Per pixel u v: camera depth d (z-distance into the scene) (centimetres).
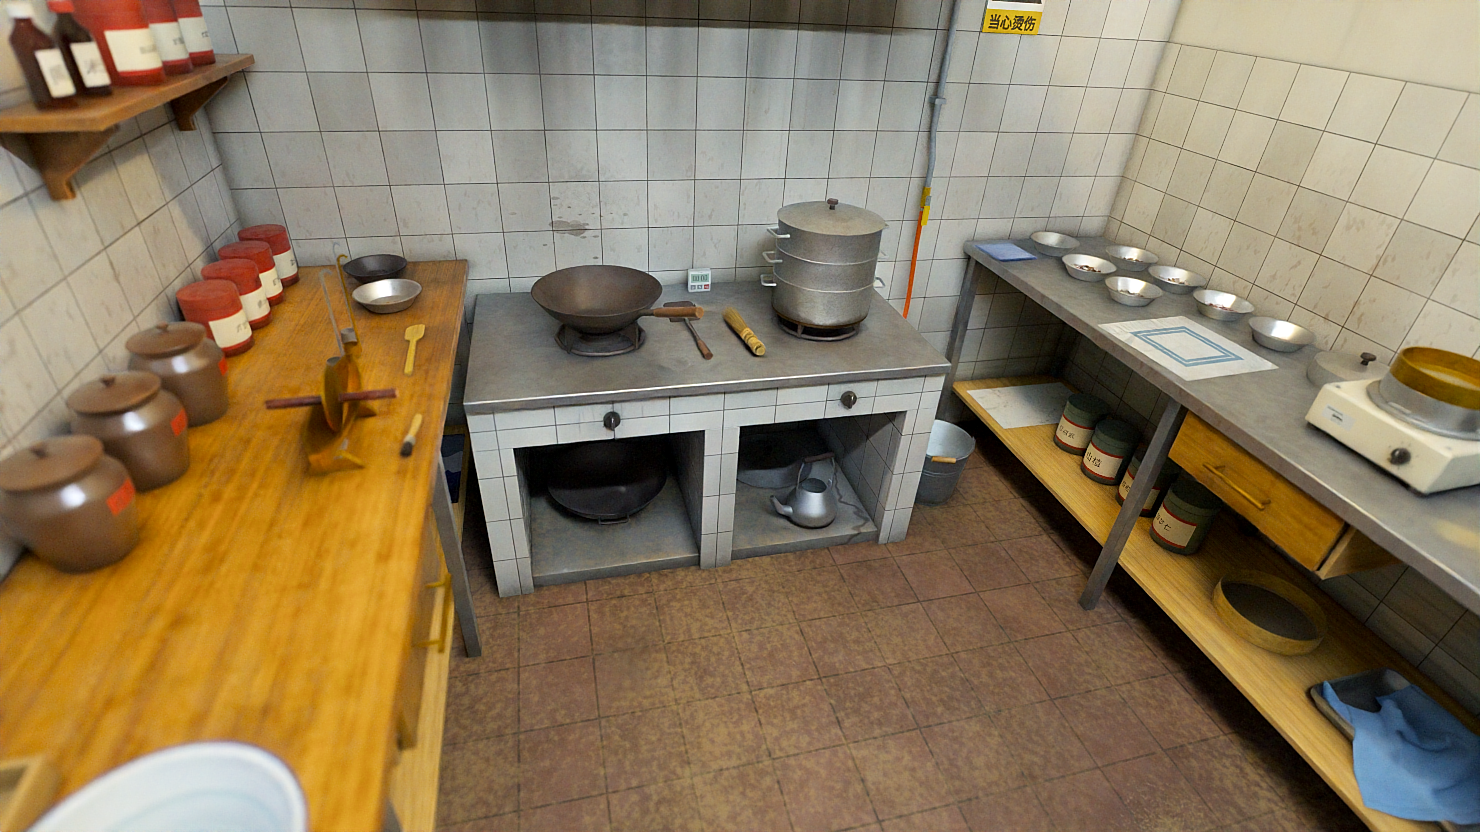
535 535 228.7
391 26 183.1
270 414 143.8
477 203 212.2
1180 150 235.6
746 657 198.9
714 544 221.9
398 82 190.4
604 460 254.3
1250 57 208.6
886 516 233.9
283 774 73.2
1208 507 201.8
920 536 245.0
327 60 183.7
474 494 251.7
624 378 186.9
